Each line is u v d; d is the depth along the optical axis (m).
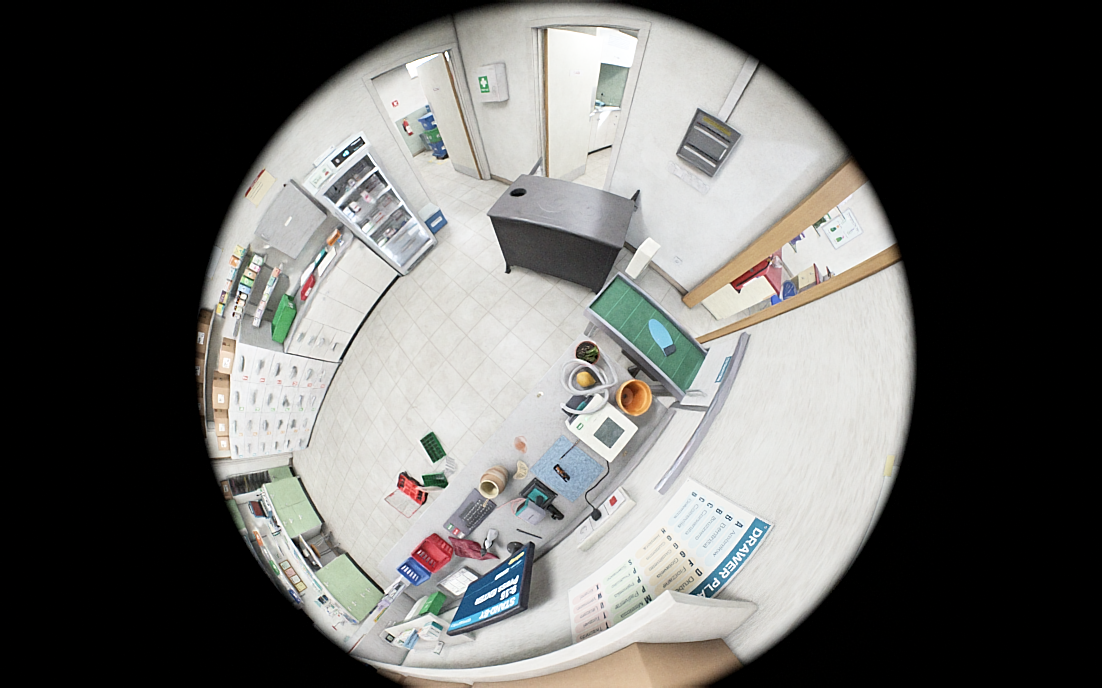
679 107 0.446
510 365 1.761
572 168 1.980
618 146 0.983
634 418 0.808
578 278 1.624
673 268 1.750
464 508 0.709
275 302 0.708
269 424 0.711
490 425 1.669
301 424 1.259
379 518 1.402
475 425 1.665
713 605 0.060
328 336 1.346
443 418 1.666
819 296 0.249
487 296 1.869
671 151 0.782
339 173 0.498
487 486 0.672
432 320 1.822
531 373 1.752
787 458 0.203
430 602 0.476
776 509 0.157
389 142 0.800
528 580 0.358
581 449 0.784
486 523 0.711
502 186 2.183
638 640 0.053
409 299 1.863
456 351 1.773
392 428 1.624
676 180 0.966
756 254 0.871
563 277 1.693
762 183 0.504
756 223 0.750
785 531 0.110
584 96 0.955
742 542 0.168
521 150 1.509
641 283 1.926
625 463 0.774
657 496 0.491
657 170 0.994
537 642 0.199
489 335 1.803
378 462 1.545
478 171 2.057
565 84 0.737
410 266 1.862
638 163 1.037
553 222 1.090
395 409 1.660
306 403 1.295
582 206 1.124
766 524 0.153
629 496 0.575
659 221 1.412
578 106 1.065
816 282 1.109
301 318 0.916
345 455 1.519
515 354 1.778
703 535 0.256
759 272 0.957
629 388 0.816
